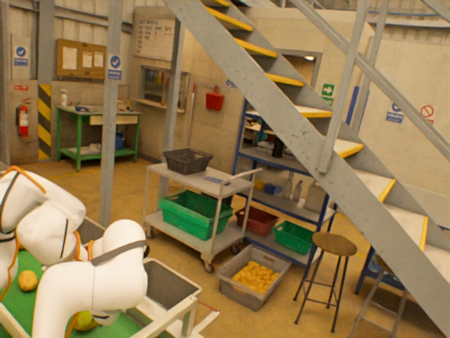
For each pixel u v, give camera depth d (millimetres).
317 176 1790
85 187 4061
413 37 6506
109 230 587
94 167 4847
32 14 4022
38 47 4168
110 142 2814
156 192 4261
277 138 2943
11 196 556
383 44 3926
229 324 2181
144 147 5612
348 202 1715
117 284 513
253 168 3494
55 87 4530
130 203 3805
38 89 4333
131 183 4441
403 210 2180
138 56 5311
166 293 1227
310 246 2877
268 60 2615
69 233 578
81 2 4502
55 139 4765
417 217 2083
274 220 3237
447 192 3774
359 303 2615
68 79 4714
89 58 4809
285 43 3854
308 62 7837
